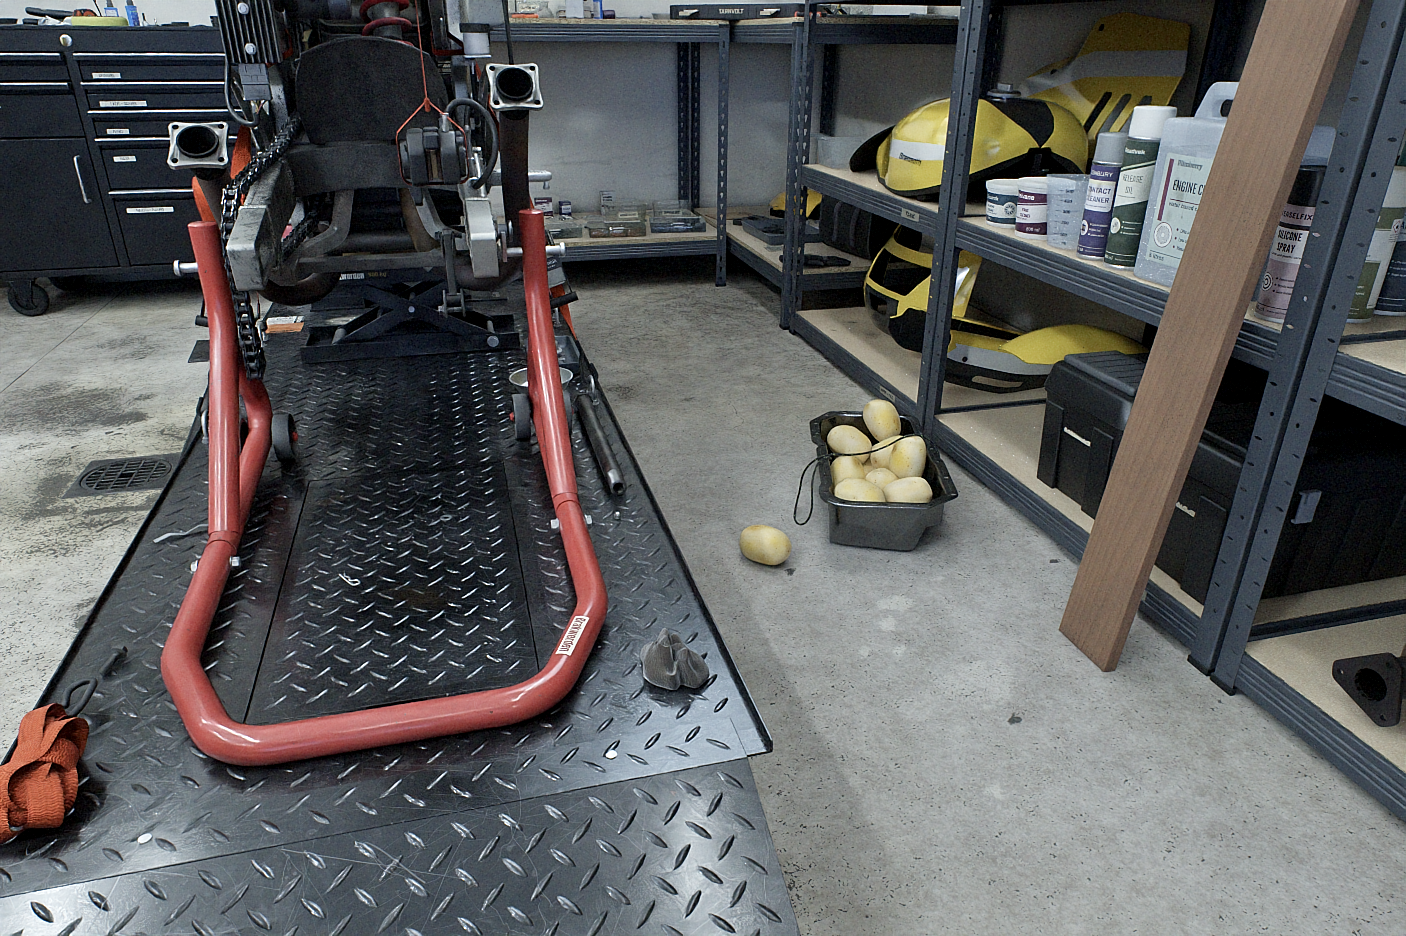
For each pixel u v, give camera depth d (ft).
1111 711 4.210
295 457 4.860
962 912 3.237
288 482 4.651
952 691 4.333
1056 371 5.576
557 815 2.683
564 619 3.571
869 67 11.592
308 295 5.393
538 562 3.957
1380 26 3.306
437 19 4.514
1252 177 3.680
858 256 9.958
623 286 11.335
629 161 12.434
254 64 4.053
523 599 3.700
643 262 12.548
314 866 2.523
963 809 3.670
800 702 4.256
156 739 2.951
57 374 8.298
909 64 10.611
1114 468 4.398
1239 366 5.378
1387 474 4.414
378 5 4.738
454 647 3.407
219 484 3.961
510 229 4.438
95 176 9.506
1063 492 5.693
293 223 5.195
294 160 4.685
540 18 9.642
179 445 6.879
